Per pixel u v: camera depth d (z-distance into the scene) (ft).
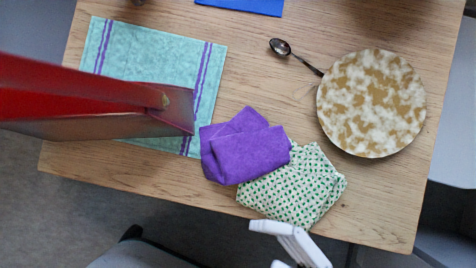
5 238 4.300
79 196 4.314
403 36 1.924
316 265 1.040
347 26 1.925
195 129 1.894
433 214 4.315
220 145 1.777
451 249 2.925
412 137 1.846
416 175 1.904
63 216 4.307
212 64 1.904
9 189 4.315
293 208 1.788
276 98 1.914
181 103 1.661
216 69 1.903
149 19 1.925
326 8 1.928
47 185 4.317
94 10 1.926
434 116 1.913
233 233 4.305
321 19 1.926
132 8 1.926
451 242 3.305
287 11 1.927
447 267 2.259
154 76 1.902
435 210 4.316
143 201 4.314
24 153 4.327
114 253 3.137
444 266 2.292
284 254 4.299
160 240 4.301
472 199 4.193
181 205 4.313
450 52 1.922
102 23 1.910
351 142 1.872
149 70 1.903
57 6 2.895
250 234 4.305
